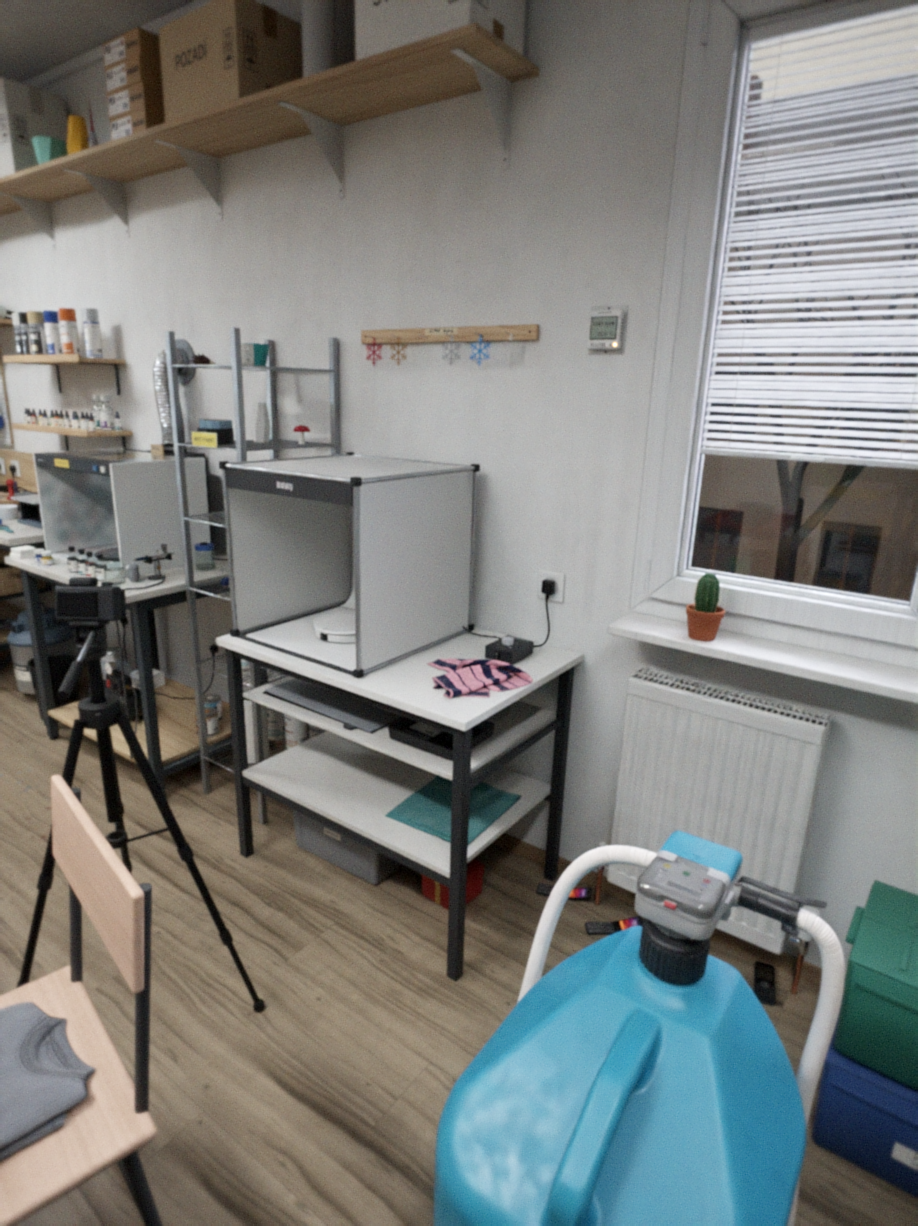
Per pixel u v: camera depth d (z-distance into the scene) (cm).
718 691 181.7
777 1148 90.6
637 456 186.6
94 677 153.9
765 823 175.7
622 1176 86.6
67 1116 102.4
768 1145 90.0
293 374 253.2
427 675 189.3
